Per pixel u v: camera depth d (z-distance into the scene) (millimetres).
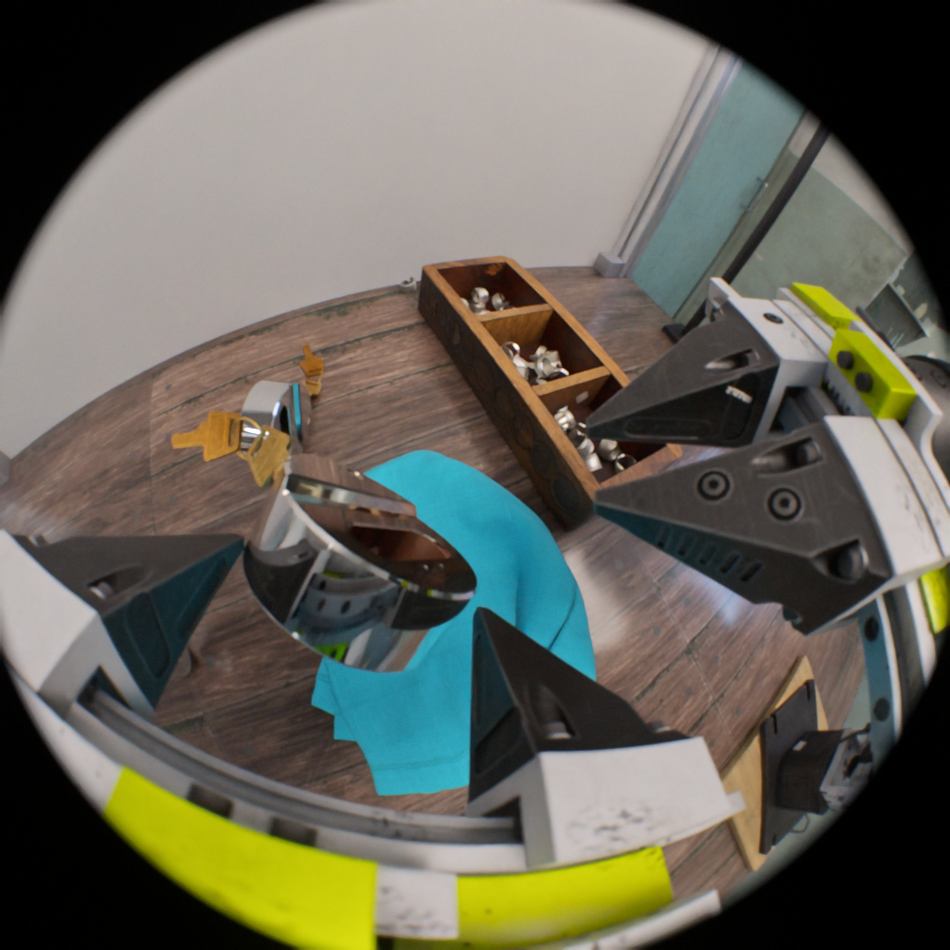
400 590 78
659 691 251
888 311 1434
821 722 229
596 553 302
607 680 251
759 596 64
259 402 227
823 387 77
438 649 206
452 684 204
